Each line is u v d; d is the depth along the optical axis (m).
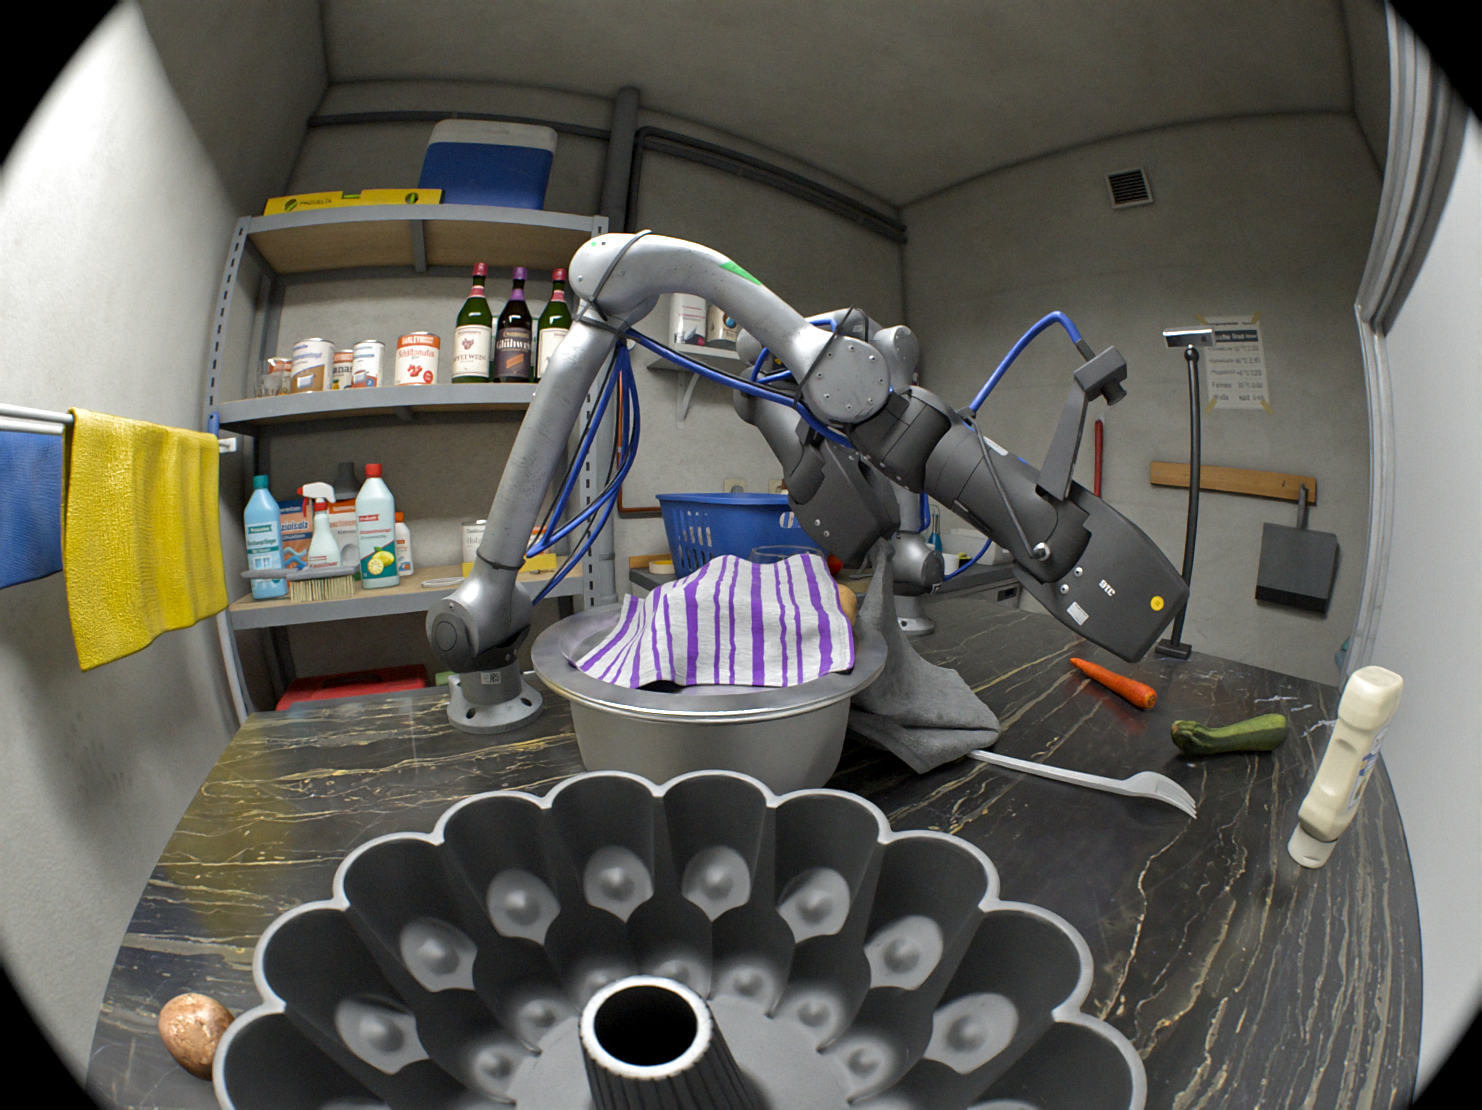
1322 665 0.719
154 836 0.257
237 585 0.751
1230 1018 0.083
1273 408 0.808
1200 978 0.117
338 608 0.757
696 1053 0.078
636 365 1.368
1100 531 0.261
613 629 0.432
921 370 1.934
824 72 0.993
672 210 1.319
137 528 0.243
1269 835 0.191
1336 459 0.653
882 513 0.443
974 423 0.341
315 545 0.770
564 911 0.175
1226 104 0.508
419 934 0.131
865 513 0.439
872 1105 0.108
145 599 0.255
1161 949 0.149
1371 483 0.295
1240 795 0.248
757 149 1.426
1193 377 0.517
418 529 1.105
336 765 0.310
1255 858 0.178
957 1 0.592
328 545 0.790
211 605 0.425
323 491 0.775
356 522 0.823
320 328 0.843
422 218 0.699
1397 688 0.110
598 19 0.710
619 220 1.157
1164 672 0.528
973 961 0.122
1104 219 1.112
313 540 0.770
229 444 0.497
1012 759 0.369
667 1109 0.070
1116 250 1.117
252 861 0.171
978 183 1.481
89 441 0.146
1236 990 0.096
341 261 0.791
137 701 0.313
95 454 0.160
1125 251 1.091
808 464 0.480
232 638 0.612
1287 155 0.450
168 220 0.242
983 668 0.600
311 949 0.083
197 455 0.382
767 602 0.356
